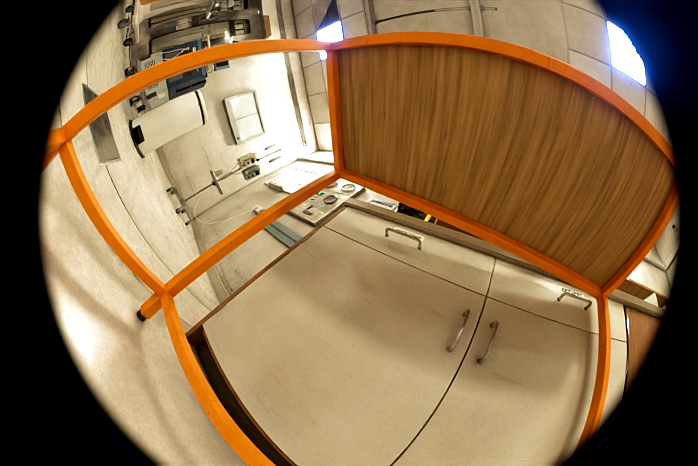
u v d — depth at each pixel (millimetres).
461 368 288
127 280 245
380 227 718
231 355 349
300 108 3259
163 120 846
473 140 367
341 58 439
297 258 637
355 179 647
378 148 553
